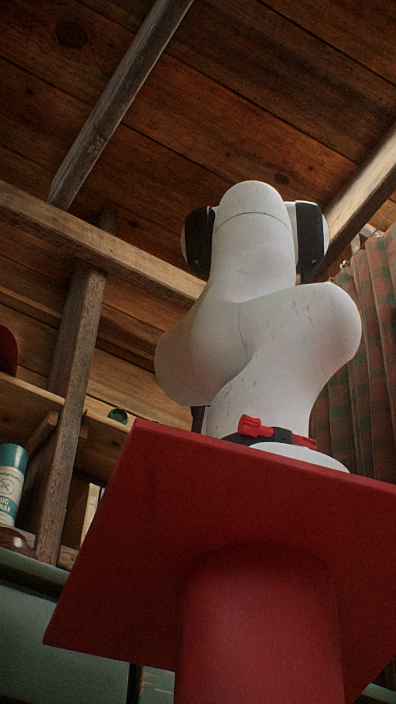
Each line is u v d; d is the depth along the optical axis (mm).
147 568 897
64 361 2076
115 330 2394
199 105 2252
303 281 1445
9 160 2363
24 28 2142
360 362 1895
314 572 864
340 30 2124
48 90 2238
